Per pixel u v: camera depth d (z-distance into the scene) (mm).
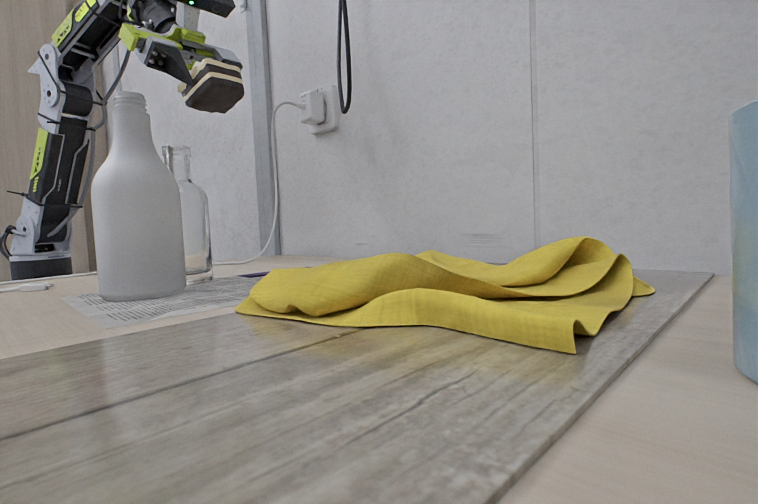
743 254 147
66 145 777
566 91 491
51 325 292
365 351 192
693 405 132
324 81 795
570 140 492
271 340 217
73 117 799
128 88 1569
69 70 794
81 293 442
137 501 93
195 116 1181
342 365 174
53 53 725
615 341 191
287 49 870
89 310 340
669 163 427
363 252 756
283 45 878
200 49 669
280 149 916
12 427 131
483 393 141
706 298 287
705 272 381
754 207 140
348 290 251
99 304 367
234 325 254
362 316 240
